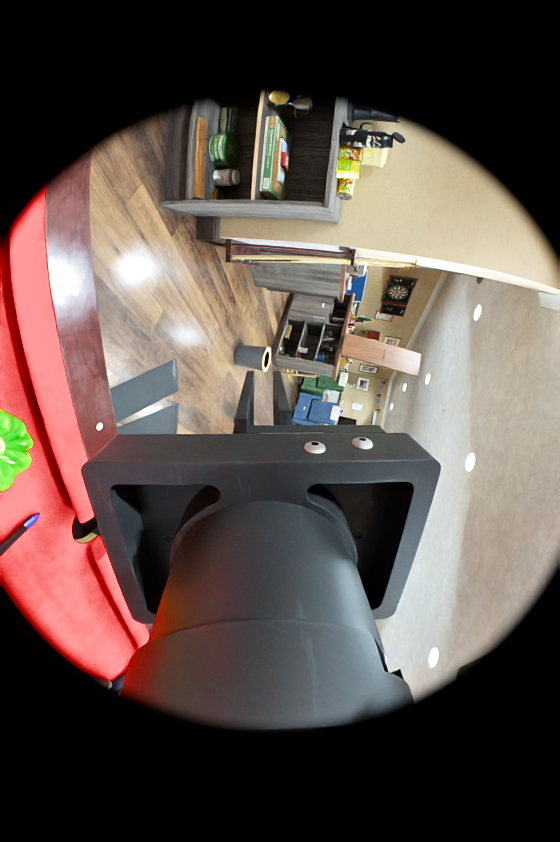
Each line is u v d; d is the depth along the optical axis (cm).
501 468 208.2
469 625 183.0
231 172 140.4
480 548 206.9
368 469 7.5
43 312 28.6
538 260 124.4
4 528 31.3
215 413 265.2
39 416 34.6
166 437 8.6
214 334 229.6
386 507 9.6
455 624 203.0
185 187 133.4
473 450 264.8
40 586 37.6
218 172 141.1
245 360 275.7
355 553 8.6
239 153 144.9
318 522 7.5
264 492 7.6
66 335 32.3
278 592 5.1
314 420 627.4
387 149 114.7
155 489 9.1
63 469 36.0
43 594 38.2
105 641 55.1
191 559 6.5
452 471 303.3
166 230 147.4
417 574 320.2
